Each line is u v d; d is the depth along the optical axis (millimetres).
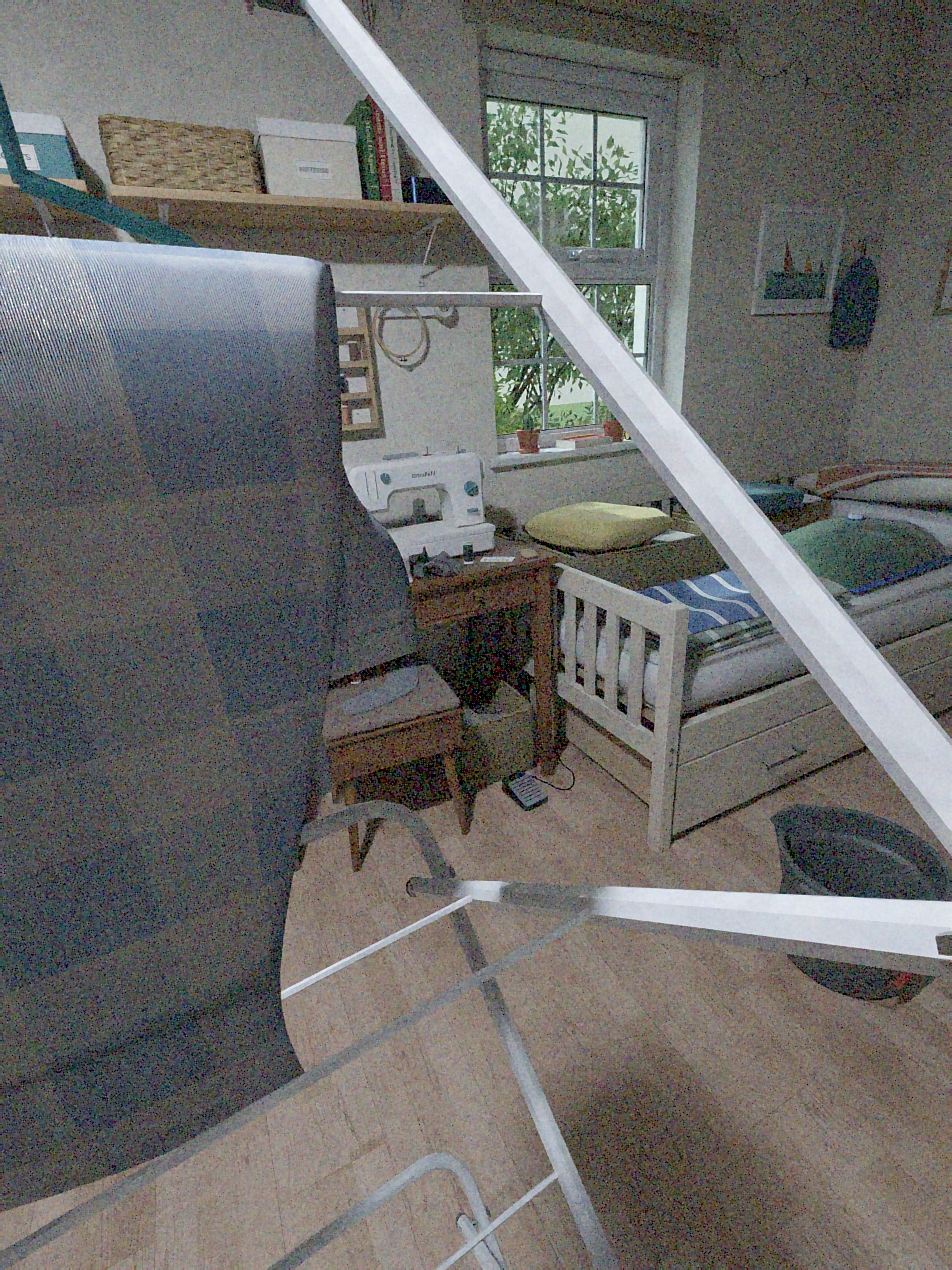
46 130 1176
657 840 1566
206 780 128
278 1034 155
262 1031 151
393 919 1443
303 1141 1026
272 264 120
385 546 190
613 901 174
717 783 1605
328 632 134
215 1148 1026
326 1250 894
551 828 1698
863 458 2806
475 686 2216
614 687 1610
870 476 2257
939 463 2220
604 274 2147
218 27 1392
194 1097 145
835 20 2090
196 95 1414
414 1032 1186
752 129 2086
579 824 1706
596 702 1694
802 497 2189
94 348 103
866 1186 921
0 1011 121
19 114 1154
